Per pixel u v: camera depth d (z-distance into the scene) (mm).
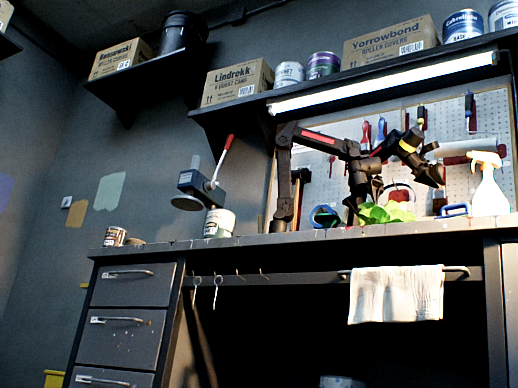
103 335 1887
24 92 3669
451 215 1357
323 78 2319
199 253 1808
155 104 3399
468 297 1855
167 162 3088
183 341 1774
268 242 1616
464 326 1823
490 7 2079
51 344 2991
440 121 2174
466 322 1825
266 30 3085
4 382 3083
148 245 1910
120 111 3381
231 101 2598
